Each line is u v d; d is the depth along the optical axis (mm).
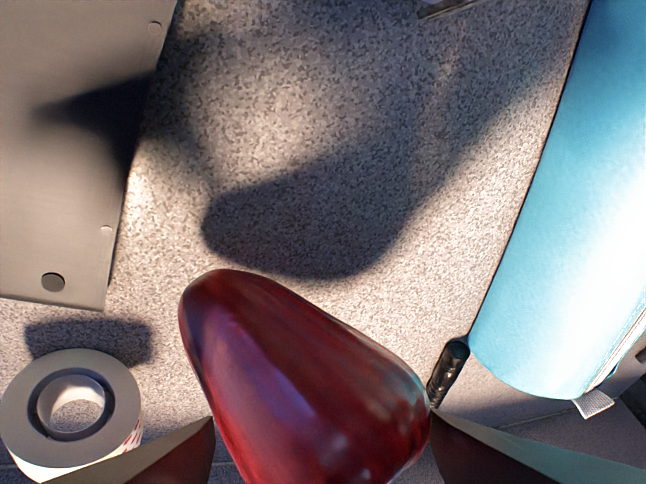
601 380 203
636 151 127
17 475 197
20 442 119
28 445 119
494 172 165
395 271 185
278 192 141
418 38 120
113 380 152
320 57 116
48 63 81
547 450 76
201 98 113
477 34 124
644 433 473
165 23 84
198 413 213
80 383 151
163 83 107
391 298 196
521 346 202
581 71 134
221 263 153
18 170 93
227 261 154
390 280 188
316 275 172
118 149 100
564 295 173
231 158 128
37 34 76
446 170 157
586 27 127
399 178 153
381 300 195
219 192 134
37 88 83
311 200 147
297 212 149
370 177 149
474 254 194
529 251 181
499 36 126
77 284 121
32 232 105
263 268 161
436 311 215
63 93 86
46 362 147
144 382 184
